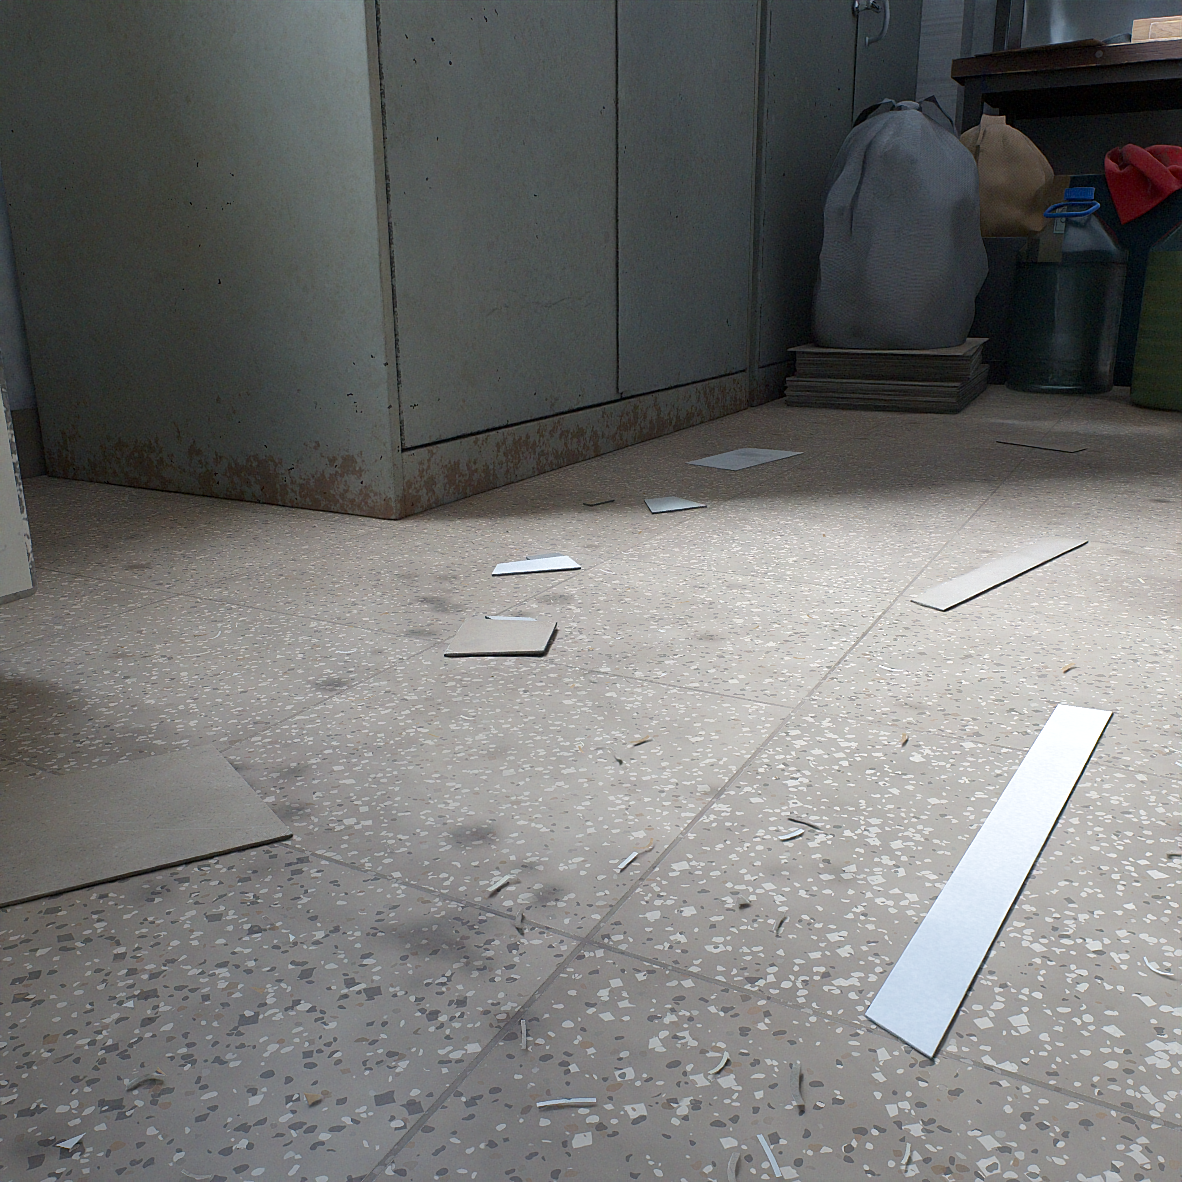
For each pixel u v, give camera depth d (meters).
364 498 1.097
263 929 0.413
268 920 0.416
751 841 0.474
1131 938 0.404
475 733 0.586
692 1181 0.298
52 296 1.242
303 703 0.629
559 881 0.444
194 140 1.084
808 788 0.522
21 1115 0.322
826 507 1.134
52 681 0.665
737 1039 0.352
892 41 2.452
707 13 1.575
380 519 1.093
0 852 0.464
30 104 1.181
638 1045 0.350
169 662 0.696
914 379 1.880
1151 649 0.708
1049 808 0.497
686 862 0.458
